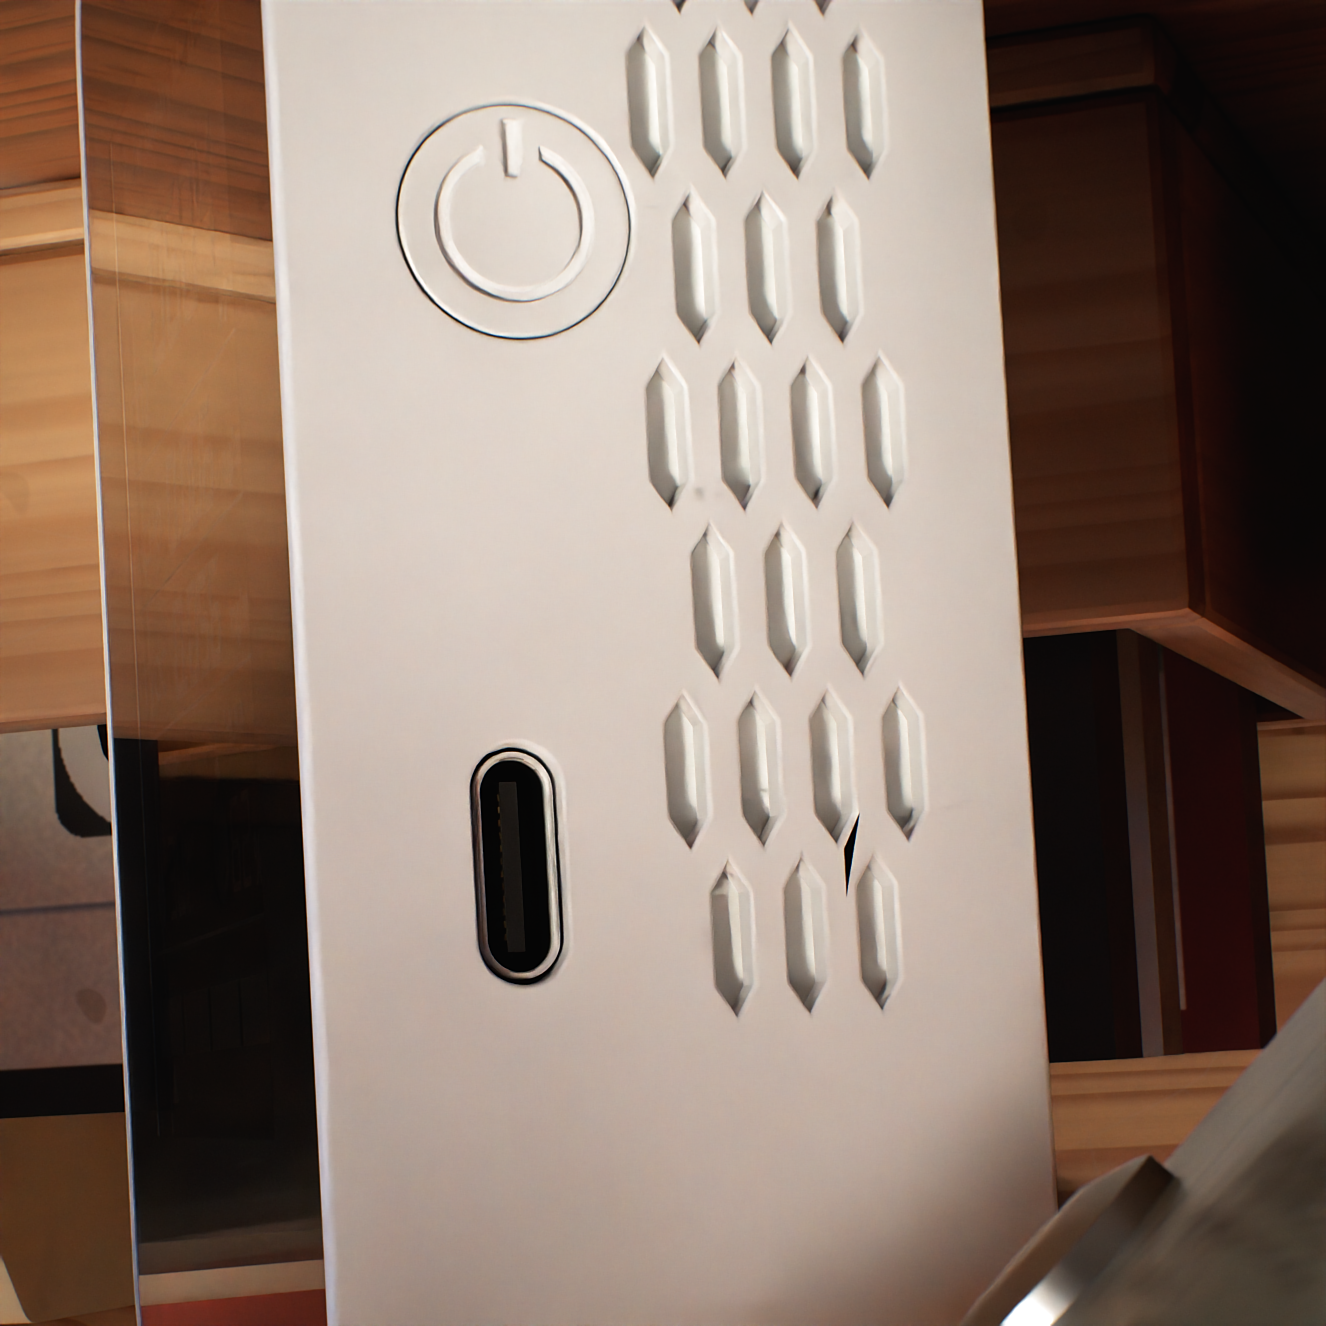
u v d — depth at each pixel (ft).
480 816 0.456
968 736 0.470
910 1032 0.465
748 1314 0.458
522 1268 0.451
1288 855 1.515
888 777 0.472
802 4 0.471
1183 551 0.765
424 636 0.454
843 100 0.472
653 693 0.460
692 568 0.463
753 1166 0.459
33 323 0.860
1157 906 0.874
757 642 0.464
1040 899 0.805
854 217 0.471
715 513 0.464
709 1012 0.459
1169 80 0.783
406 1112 0.449
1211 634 0.805
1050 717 0.806
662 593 0.461
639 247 0.464
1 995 0.899
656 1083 0.457
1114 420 0.770
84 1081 0.890
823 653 0.466
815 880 0.464
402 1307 0.447
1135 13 0.772
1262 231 0.901
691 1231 0.456
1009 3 0.760
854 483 0.469
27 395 0.860
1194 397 0.787
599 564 0.460
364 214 0.455
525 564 0.457
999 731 0.471
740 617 0.464
